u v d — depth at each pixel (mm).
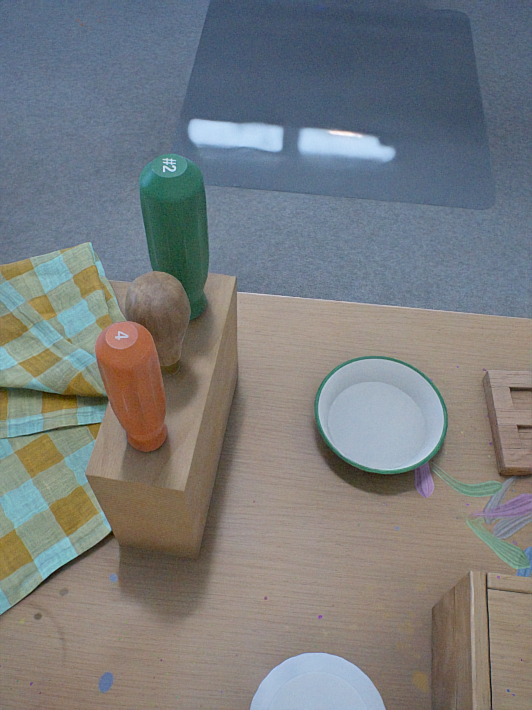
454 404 486
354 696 330
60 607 401
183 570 415
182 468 332
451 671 347
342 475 453
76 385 461
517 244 1744
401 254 1711
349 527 434
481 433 474
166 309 305
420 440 465
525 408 477
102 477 328
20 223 1728
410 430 469
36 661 384
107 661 386
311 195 1816
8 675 379
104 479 330
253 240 1720
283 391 487
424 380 472
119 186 1812
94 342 493
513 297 1647
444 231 1760
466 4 2371
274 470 454
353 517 438
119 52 2144
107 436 340
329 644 395
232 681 382
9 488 438
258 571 417
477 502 446
